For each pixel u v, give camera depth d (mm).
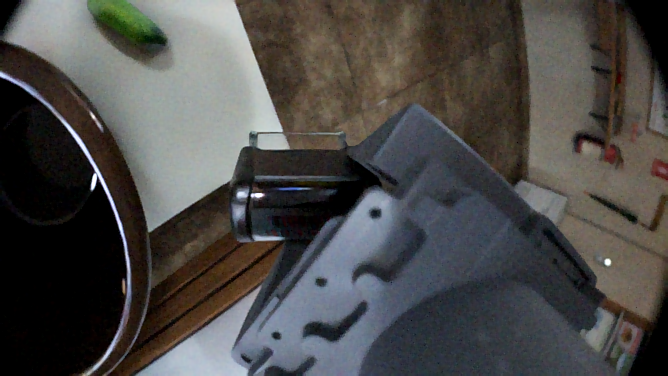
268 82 1129
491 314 52
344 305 73
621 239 1969
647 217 1651
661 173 1400
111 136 110
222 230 1220
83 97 97
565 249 82
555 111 2153
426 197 64
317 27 1156
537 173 2650
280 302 75
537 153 2543
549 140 2354
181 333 763
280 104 1188
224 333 750
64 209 246
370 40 1317
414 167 72
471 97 1907
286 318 74
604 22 1147
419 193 67
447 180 67
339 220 81
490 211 62
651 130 1362
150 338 789
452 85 1750
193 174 335
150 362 714
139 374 691
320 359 71
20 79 73
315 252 83
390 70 1439
